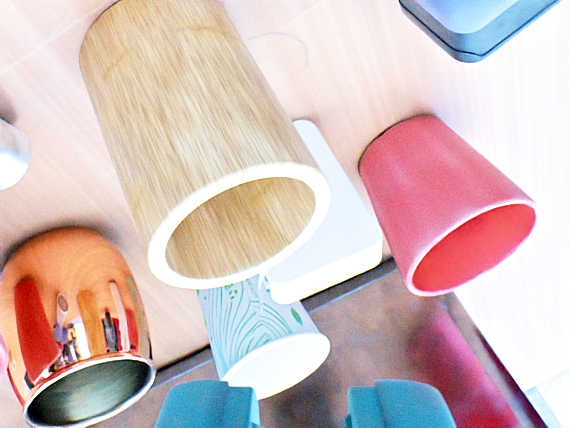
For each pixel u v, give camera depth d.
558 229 0.830
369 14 0.495
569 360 1.171
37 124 0.455
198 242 0.387
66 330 0.460
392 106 0.571
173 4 0.405
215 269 0.377
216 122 0.344
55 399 0.509
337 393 0.644
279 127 0.352
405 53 0.535
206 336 0.704
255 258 0.381
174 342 0.690
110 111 0.382
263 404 0.655
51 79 0.436
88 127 0.472
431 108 0.591
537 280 0.906
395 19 0.507
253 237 0.389
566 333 1.078
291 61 0.498
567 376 4.313
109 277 0.493
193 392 0.093
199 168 0.329
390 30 0.513
